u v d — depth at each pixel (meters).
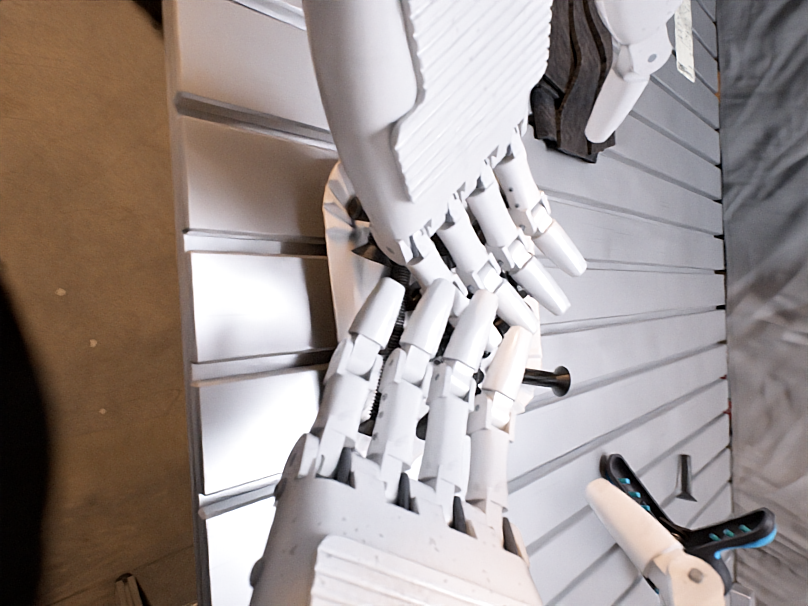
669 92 0.549
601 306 0.411
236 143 0.190
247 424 0.191
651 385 0.486
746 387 0.677
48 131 0.765
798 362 0.621
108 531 0.812
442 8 0.095
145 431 0.854
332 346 0.220
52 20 0.770
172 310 0.888
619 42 0.138
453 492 0.129
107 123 0.821
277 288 0.201
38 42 0.758
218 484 0.183
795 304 0.622
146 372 0.856
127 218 0.840
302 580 0.080
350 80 0.099
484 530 0.122
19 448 0.733
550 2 0.122
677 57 0.556
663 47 0.139
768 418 0.659
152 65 0.872
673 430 0.528
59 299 0.771
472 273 0.180
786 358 0.631
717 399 0.648
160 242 0.876
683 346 0.556
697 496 0.582
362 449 0.210
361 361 0.136
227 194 0.187
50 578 0.757
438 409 0.147
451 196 0.159
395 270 0.236
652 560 0.116
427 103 0.107
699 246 0.604
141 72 0.859
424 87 0.103
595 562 0.407
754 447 0.675
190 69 0.178
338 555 0.083
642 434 0.468
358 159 0.118
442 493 0.127
